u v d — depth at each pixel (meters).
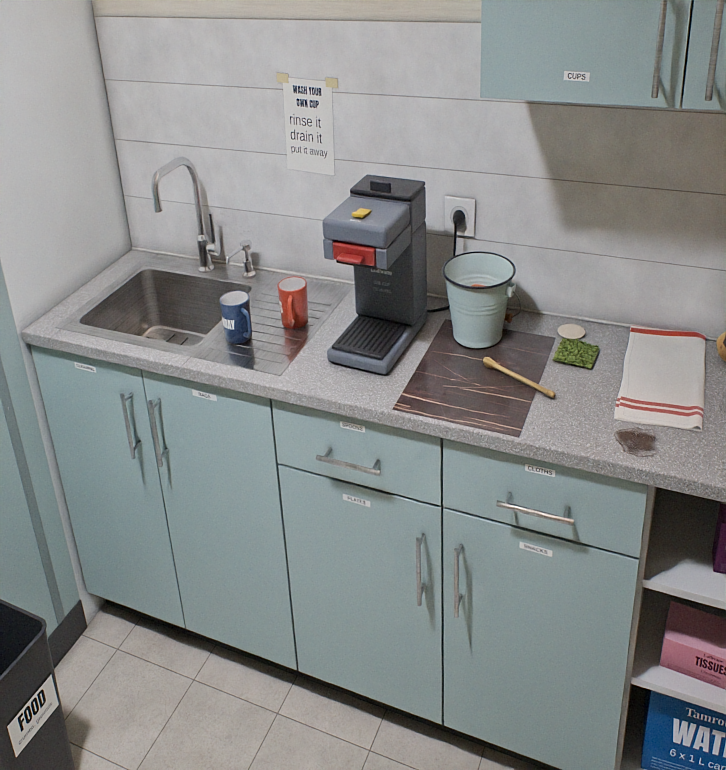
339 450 1.962
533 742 2.063
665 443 1.675
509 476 1.781
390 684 2.208
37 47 2.208
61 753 2.173
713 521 1.889
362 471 1.898
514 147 2.004
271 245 2.430
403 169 2.153
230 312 2.077
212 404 2.085
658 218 1.924
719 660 1.813
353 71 2.107
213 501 2.227
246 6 2.172
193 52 2.288
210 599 2.401
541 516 1.732
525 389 1.864
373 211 1.897
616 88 1.569
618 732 1.931
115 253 2.606
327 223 1.879
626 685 1.892
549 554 1.815
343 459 1.967
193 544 2.336
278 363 2.030
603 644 1.849
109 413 2.270
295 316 2.142
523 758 2.204
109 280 2.491
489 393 1.861
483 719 2.108
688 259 1.931
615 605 1.793
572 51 1.577
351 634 2.197
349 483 1.993
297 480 2.060
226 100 2.303
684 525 1.886
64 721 2.173
